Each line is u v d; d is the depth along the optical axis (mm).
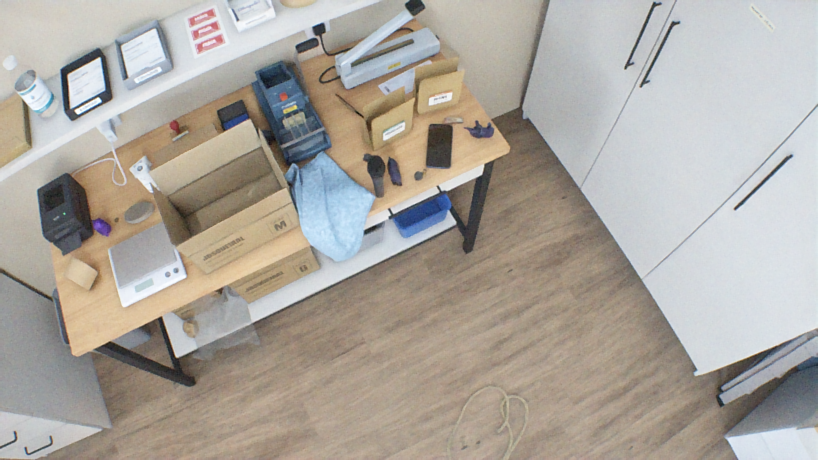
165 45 1200
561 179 2506
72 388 1828
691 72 1423
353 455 1992
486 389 2103
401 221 2249
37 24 1057
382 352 2169
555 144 2424
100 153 1541
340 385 2111
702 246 1718
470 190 2482
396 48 1625
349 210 1409
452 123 1582
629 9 1545
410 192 1486
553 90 2223
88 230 1396
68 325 1315
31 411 1471
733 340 1726
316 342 2186
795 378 1970
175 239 1223
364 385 2112
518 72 2395
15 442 1576
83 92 1151
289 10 1265
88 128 1149
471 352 2168
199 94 1578
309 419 2051
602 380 2108
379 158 1321
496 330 2206
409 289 2283
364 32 1718
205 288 1368
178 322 2063
